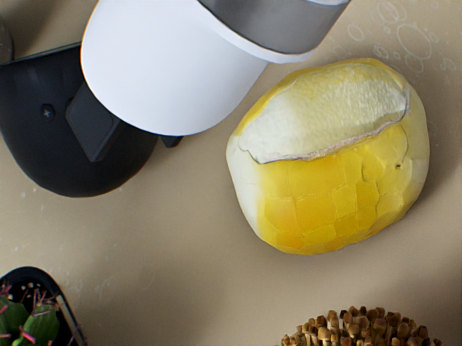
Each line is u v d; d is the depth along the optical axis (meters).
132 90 0.425
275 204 0.772
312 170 0.767
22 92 0.732
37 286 0.733
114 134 0.448
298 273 0.819
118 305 0.809
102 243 0.816
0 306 0.706
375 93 0.783
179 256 0.817
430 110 0.846
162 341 0.806
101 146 0.451
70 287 0.809
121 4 0.415
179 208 0.823
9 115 0.743
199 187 0.827
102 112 0.447
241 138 0.787
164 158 0.829
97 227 0.818
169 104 0.431
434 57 0.853
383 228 0.807
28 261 0.811
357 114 0.776
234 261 0.818
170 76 0.422
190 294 0.812
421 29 0.857
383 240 0.826
